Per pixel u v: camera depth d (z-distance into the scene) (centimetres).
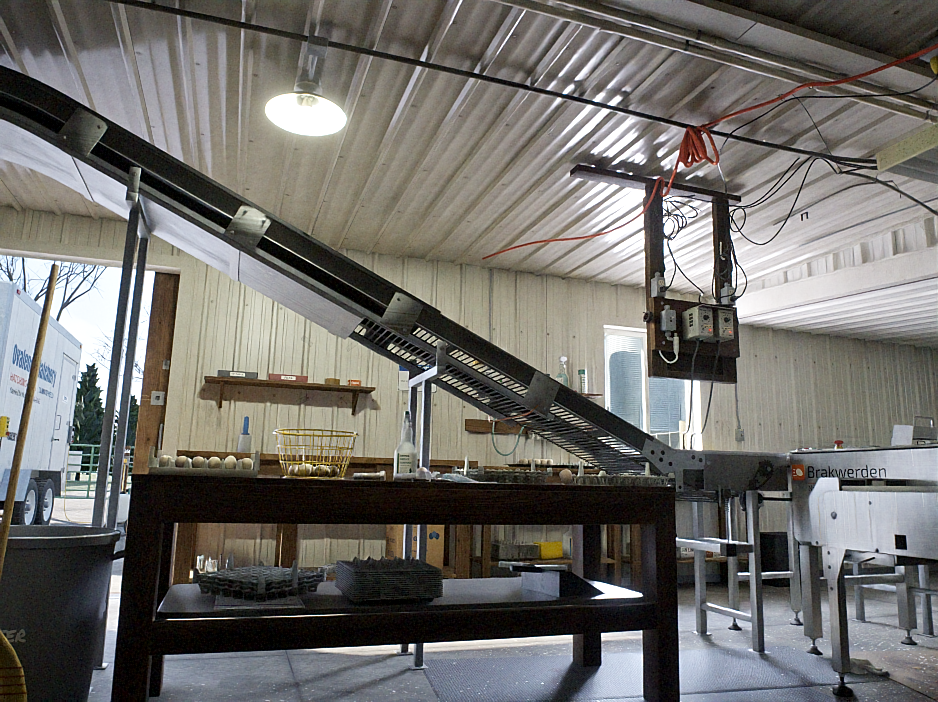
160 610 193.4
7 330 703.7
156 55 267.6
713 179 366.6
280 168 366.3
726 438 574.3
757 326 598.5
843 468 298.6
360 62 269.6
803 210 396.2
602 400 538.5
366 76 280.4
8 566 176.6
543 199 399.3
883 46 254.1
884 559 289.0
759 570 316.2
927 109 281.5
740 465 322.7
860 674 271.8
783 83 276.7
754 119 297.5
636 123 312.0
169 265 449.2
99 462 242.6
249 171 370.5
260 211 268.2
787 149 323.2
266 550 440.4
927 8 232.3
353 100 295.2
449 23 244.6
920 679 263.3
